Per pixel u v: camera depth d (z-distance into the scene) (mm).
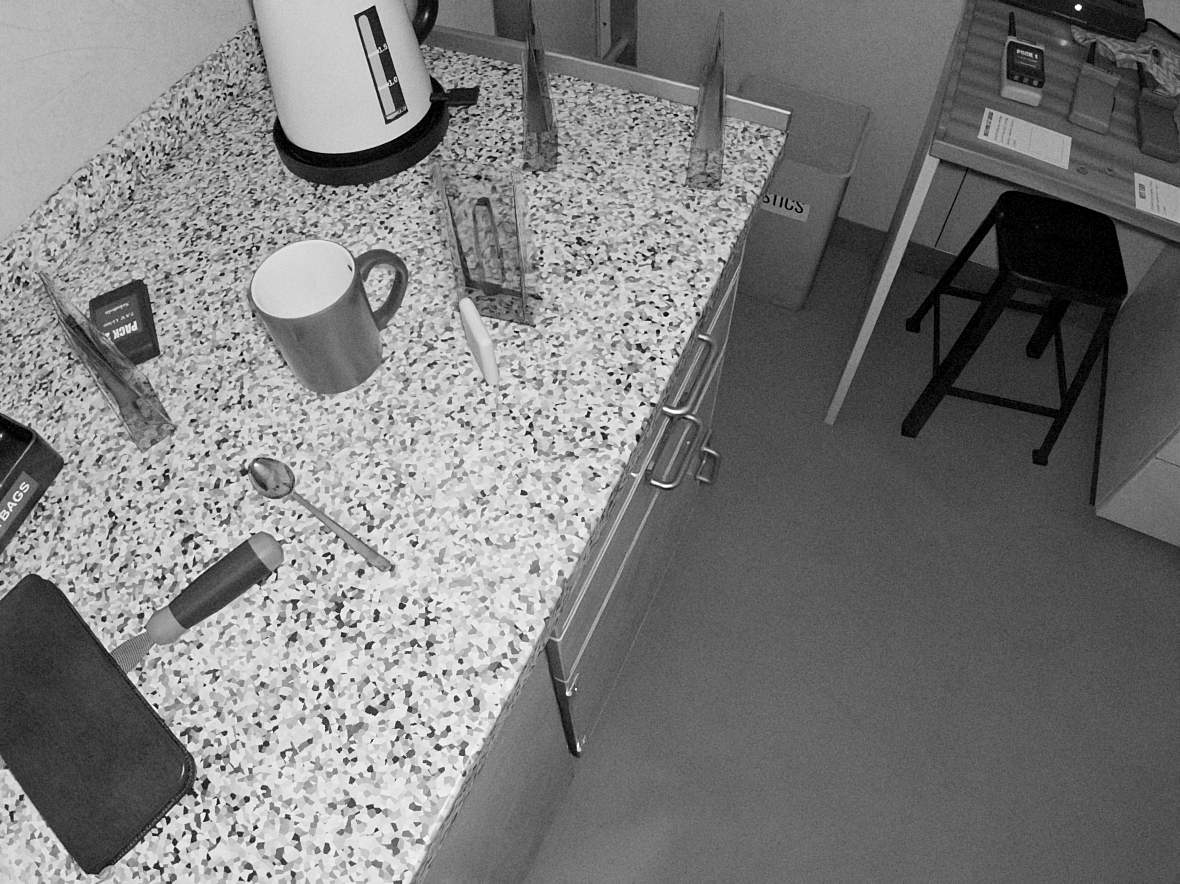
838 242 1947
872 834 1226
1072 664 1355
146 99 776
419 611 531
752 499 1585
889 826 1230
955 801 1243
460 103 775
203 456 606
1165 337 1373
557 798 1164
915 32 1440
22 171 673
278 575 549
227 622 531
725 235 712
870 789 1267
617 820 1266
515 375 636
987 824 1216
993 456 1609
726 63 1697
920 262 1873
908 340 1787
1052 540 1496
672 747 1329
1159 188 940
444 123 800
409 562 551
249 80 883
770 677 1387
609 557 808
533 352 648
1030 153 980
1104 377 1684
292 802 463
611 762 1320
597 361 640
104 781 442
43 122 674
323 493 584
